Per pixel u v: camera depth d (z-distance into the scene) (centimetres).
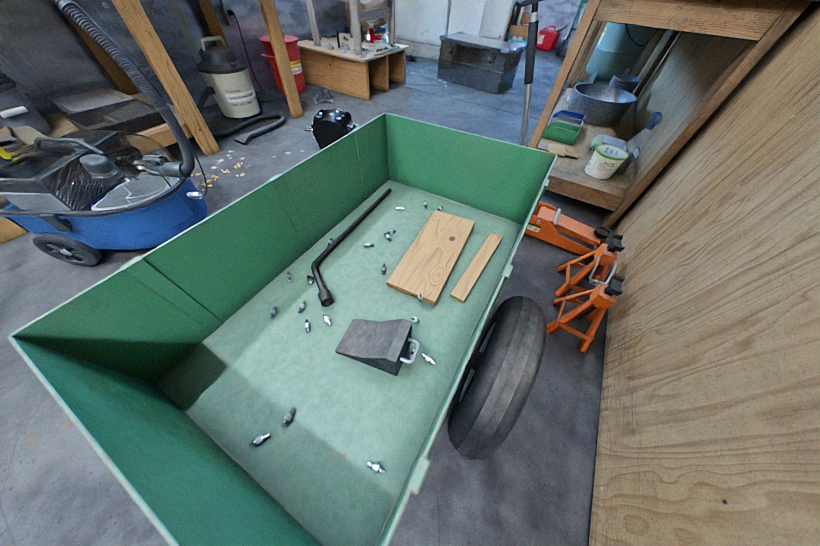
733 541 36.1
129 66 69.8
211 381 51.8
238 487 36.6
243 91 179.9
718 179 73.8
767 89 71.7
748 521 35.6
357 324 58.5
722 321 52.7
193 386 51.2
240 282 59.6
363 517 39.5
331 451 44.7
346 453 44.6
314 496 41.0
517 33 413.1
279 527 34.3
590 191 124.7
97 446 25.6
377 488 41.7
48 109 143.5
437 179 87.9
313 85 251.3
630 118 185.1
